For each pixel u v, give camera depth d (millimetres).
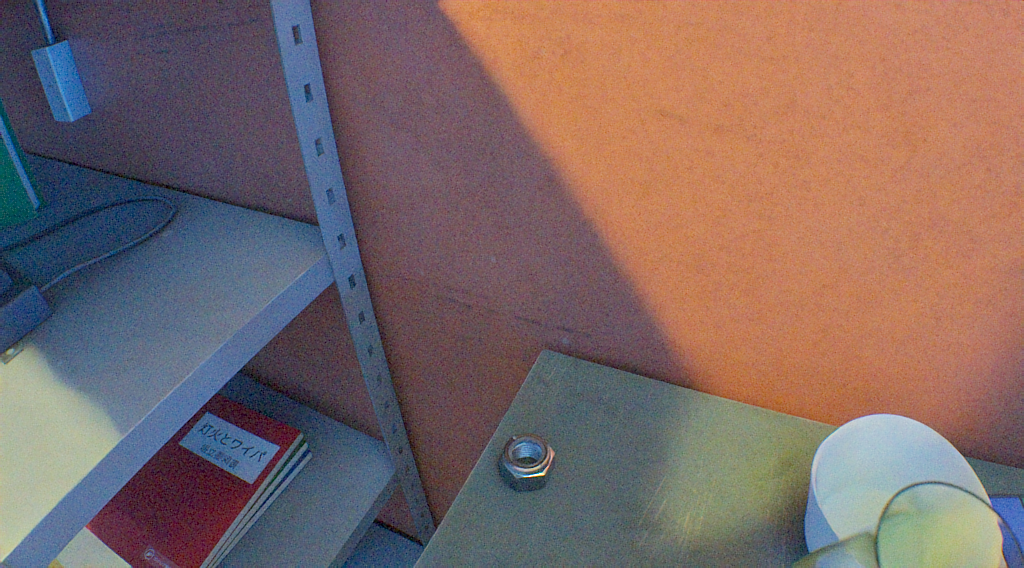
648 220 383
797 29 264
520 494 368
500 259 469
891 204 292
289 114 481
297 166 518
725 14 279
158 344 392
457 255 490
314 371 761
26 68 704
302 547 617
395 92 415
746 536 324
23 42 663
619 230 399
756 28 275
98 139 697
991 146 240
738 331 401
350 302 536
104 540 558
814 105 284
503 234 452
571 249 429
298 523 645
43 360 375
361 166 479
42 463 289
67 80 613
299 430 726
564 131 372
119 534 568
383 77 411
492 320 520
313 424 785
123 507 603
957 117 243
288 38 376
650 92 328
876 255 314
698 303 404
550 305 475
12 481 274
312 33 397
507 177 417
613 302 441
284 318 454
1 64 753
